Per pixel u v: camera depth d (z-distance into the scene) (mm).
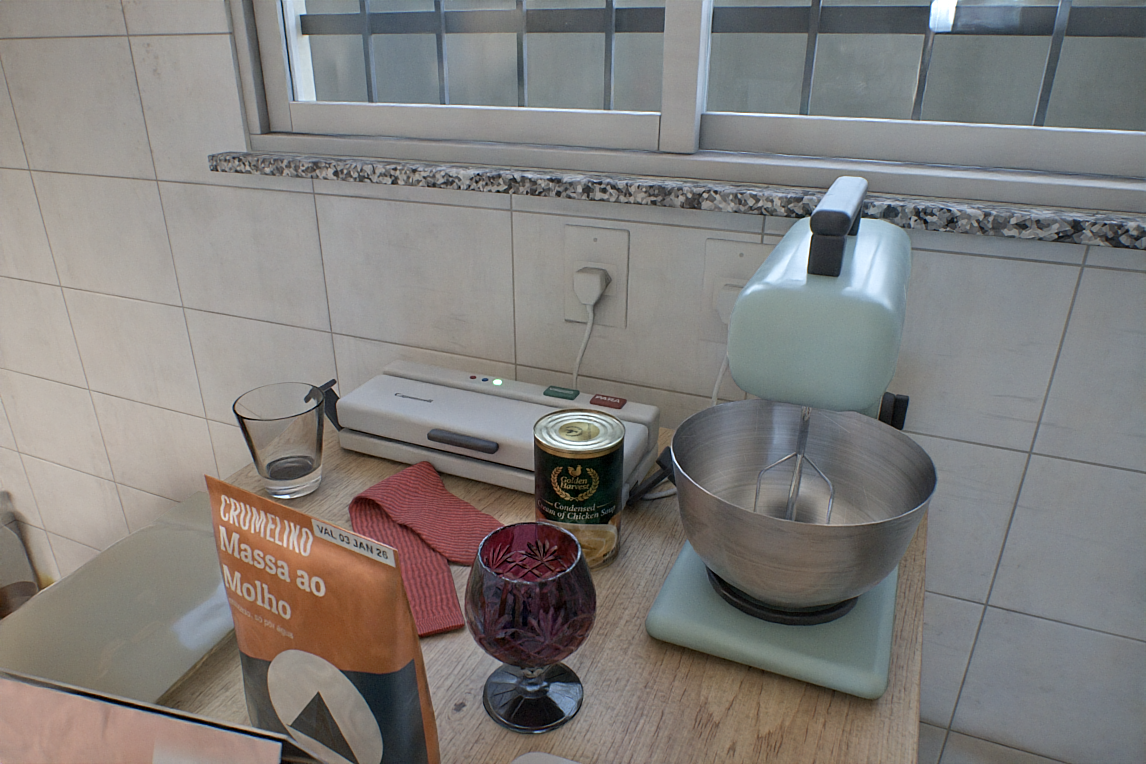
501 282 995
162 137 1132
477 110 945
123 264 1275
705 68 863
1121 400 760
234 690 574
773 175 820
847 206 516
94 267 1308
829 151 838
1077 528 825
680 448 644
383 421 854
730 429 688
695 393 946
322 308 1134
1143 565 812
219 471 1383
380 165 953
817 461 691
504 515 785
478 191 911
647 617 612
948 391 825
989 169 788
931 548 901
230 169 1046
